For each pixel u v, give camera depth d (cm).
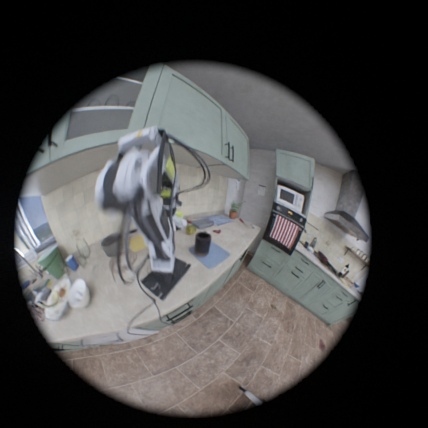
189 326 68.7
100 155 10.0
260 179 113.7
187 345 45.4
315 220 39.8
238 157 52.9
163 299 25.2
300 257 56.4
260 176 110.4
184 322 73.2
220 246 56.1
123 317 15.0
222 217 108.8
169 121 13.3
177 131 19.5
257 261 125.3
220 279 76.5
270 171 87.6
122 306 18.5
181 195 75.7
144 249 48.7
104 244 39.6
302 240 73.0
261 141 49.5
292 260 69.2
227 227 84.3
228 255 48.1
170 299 26.2
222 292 111.8
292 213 58.9
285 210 67.1
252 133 41.4
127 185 5.6
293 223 61.1
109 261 35.2
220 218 105.0
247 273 140.3
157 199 13.6
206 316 81.0
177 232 69.1
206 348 41.4
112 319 12.1
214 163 51.6
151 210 12.9
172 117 11.9
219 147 37.4
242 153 53.3
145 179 7.0
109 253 36.5
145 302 23.2
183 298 27.1
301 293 44.6
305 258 48.2
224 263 43.2
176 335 56.4
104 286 21.9
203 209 101.9
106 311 13.3
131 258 40.4
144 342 38.1
